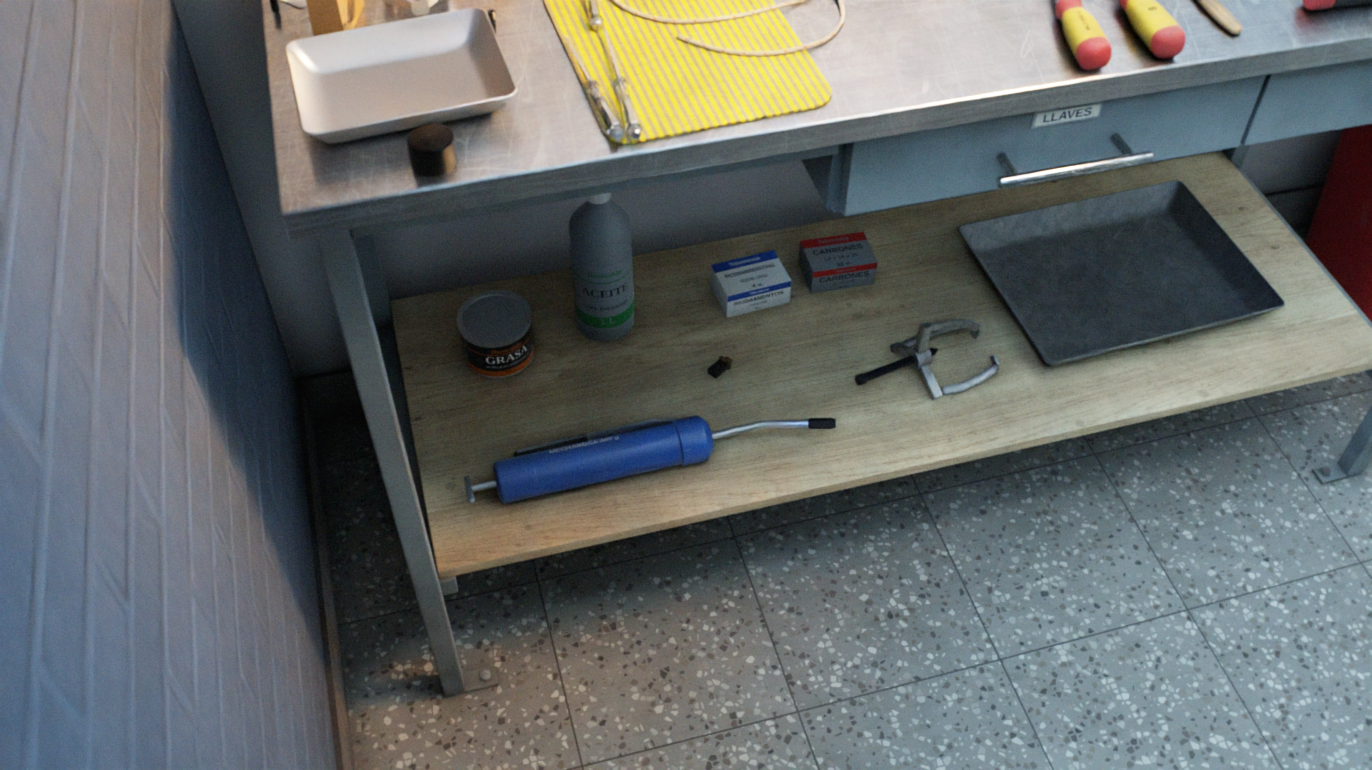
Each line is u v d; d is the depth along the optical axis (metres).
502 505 1.684
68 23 0.968
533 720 1.755
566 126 1.157
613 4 1.281
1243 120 1.356
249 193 1.751
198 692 0.964
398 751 1.723
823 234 2.032
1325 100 1.367
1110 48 1.203
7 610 0.610
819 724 1.755
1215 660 1.821
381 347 1.891
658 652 1.826
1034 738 1.742
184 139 1.412
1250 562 1.931
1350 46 1.273
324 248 1.153
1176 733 1.747
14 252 0.732
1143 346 1.880
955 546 1.948
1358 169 2.142
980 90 1.198
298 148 1.135
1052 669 1.812
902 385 1.826
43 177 0.822
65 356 0.795
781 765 1.715
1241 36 1.265
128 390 0.940
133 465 0.910
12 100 0.784
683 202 1.978
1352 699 1.780
